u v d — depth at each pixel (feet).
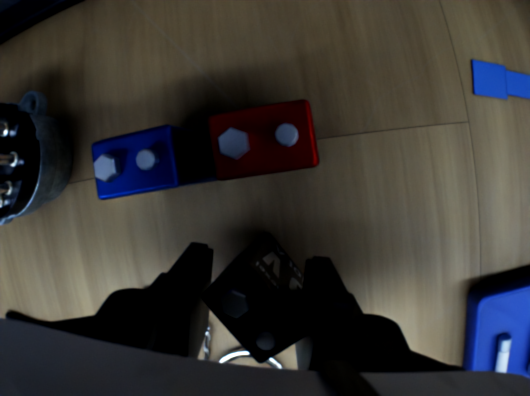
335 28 0.412
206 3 0.434
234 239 0.462
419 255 0.426
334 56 0.417
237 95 0.442
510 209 0.398
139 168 0.317
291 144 0.282
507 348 0.390
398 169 0.420
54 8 0.446
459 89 0.395
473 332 0.387
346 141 0.427
